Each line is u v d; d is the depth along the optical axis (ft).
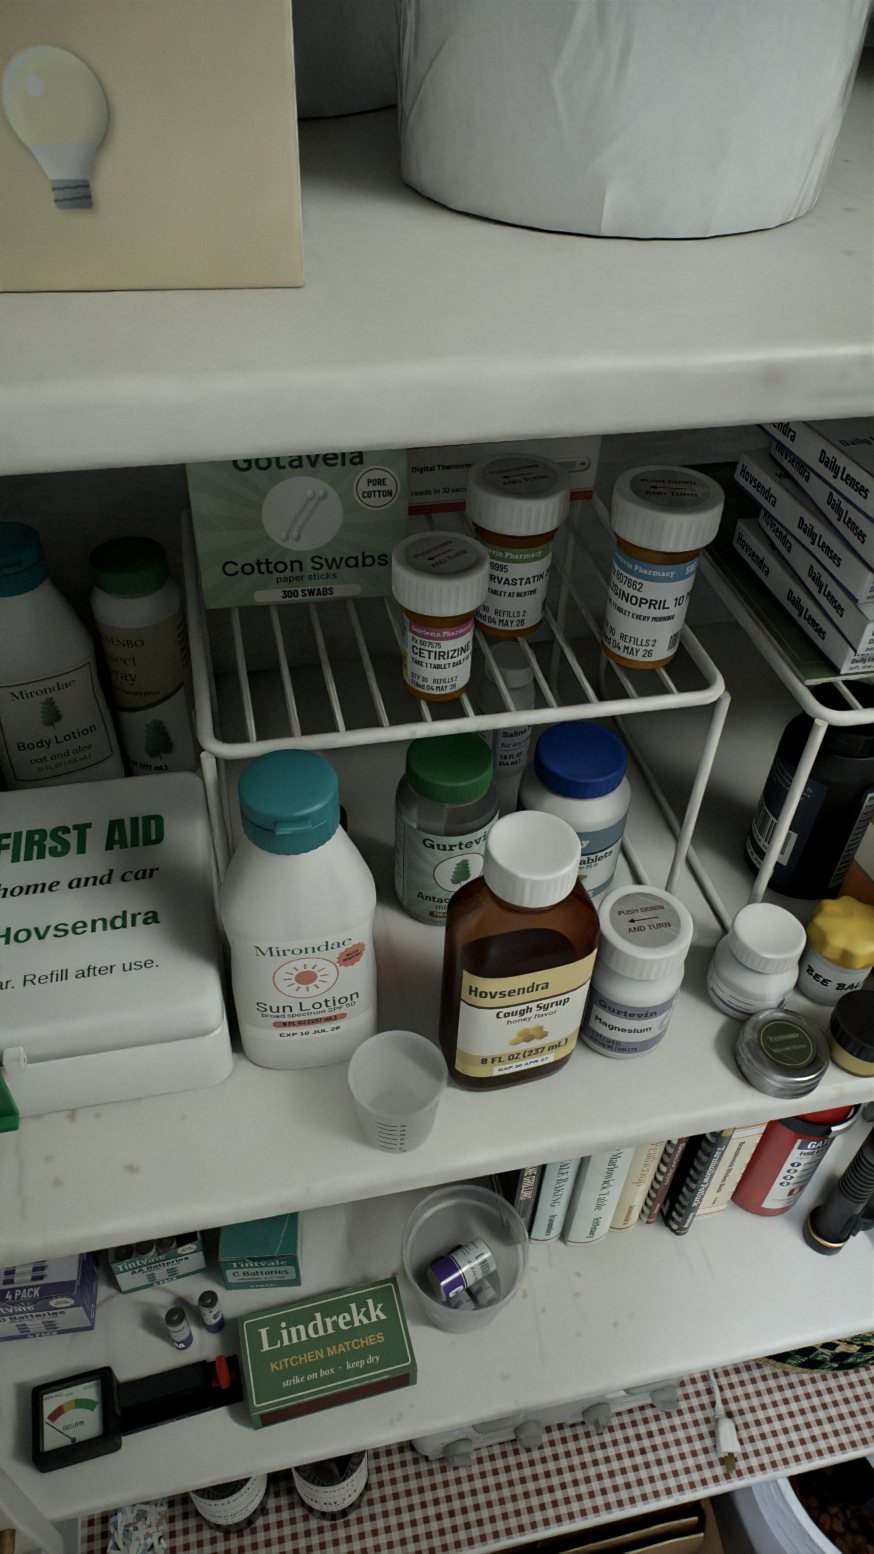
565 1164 2.472
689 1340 2.618
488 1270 2.620
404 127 1.029
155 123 0.747
